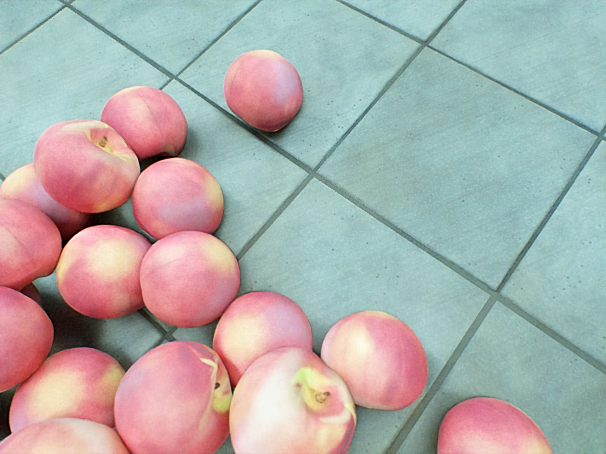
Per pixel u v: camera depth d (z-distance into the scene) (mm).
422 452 297
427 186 376
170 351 241
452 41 438
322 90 425
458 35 440
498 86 412
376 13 460
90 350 301
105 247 296
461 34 440
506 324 327
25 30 487
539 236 352
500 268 343
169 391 221
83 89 447
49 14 496
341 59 439
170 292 271
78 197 295
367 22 456
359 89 423
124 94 347
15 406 268
